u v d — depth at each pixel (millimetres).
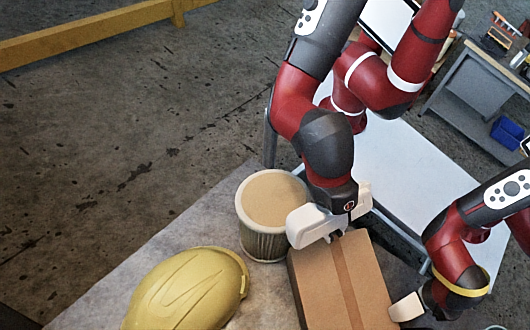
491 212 573
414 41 623
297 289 720
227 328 717
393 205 1065
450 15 563
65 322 608
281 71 514
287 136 496
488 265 1118
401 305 702
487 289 583
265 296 784
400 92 750
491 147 2739
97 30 1670
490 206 568
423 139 1307
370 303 749
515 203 555
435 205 1150
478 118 2882
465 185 1279
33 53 1484
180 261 617
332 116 452
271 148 1213
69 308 620
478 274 592
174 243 754
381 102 803
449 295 600
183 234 772
